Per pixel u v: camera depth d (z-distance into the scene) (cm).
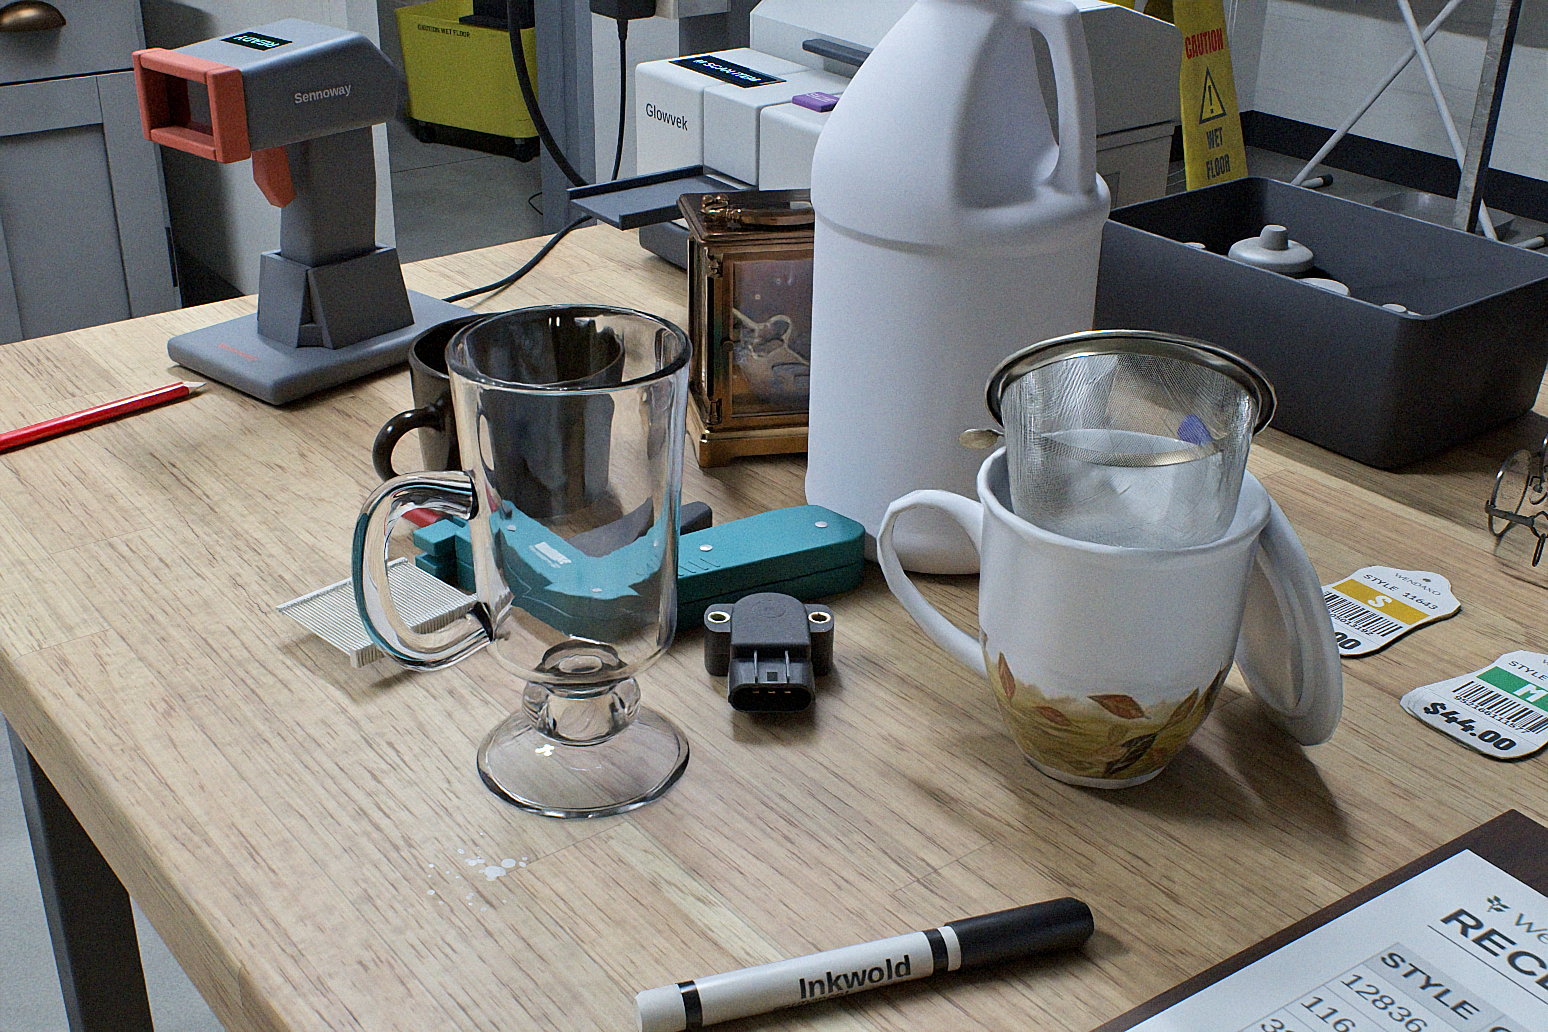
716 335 79.1
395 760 59.8
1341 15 462.6
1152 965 51.0
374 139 233.8
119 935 102.1
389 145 480.4
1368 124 464.7
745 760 60.1
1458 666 66.5
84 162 258.9
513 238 407.0
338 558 72.8
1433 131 450.3
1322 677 56.5
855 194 66.1
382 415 86.4
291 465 81.0
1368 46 458.7
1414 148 455.9
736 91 98.0
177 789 58.0
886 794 58.5
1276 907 53.5
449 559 70.9
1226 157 426.8
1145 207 94.0
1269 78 485.4
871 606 70.0
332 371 88.3
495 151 476.6
